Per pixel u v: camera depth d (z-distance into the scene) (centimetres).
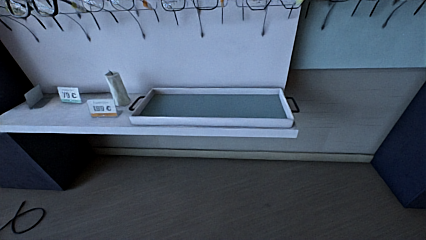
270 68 61.2
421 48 58.9
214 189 88.5
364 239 68.9
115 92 60.8
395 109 78.0
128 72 66.1
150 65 63.8
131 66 64.6
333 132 88.1
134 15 54.5
